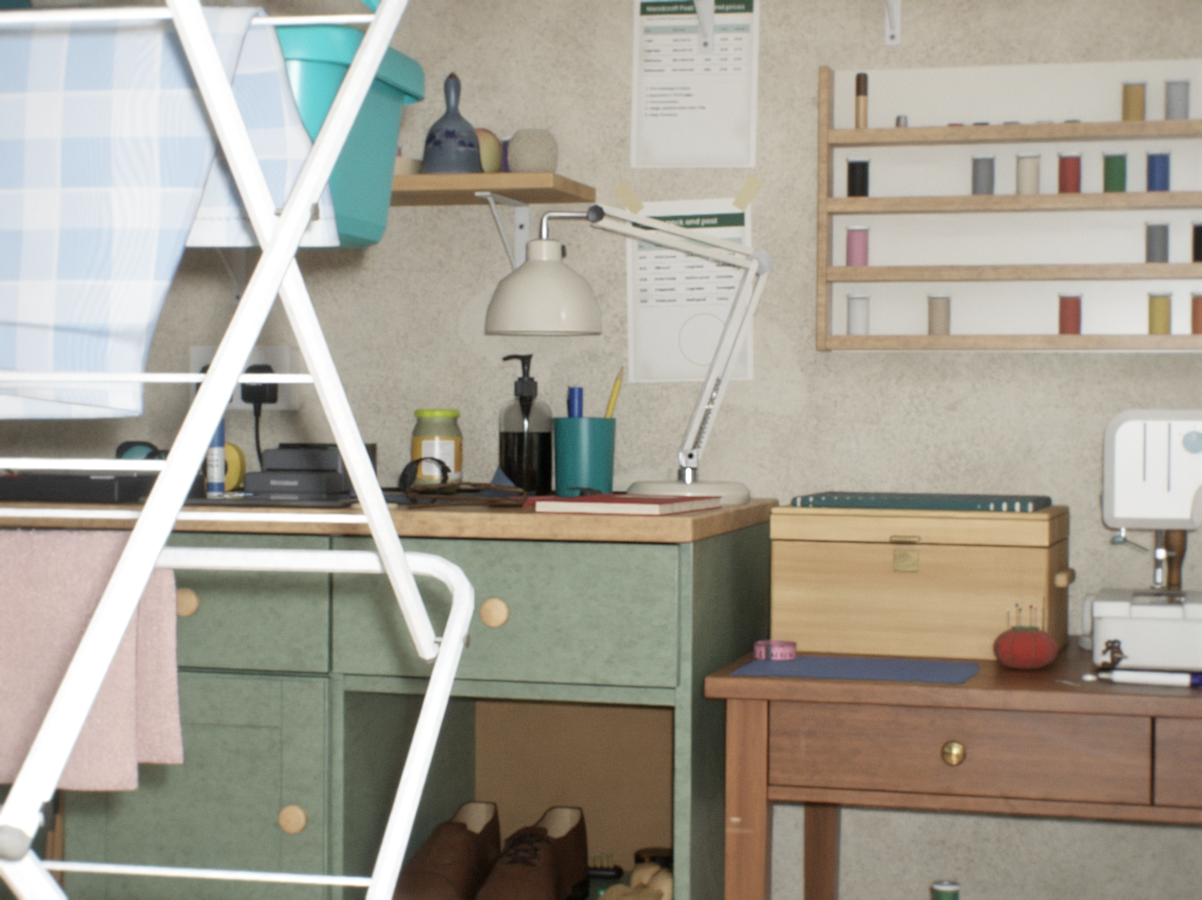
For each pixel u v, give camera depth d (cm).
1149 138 261.8
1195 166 262.2
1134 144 264.1
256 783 242.0
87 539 125.5
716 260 262.4
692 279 279.6
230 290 297.0
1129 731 212.9
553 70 284.2
